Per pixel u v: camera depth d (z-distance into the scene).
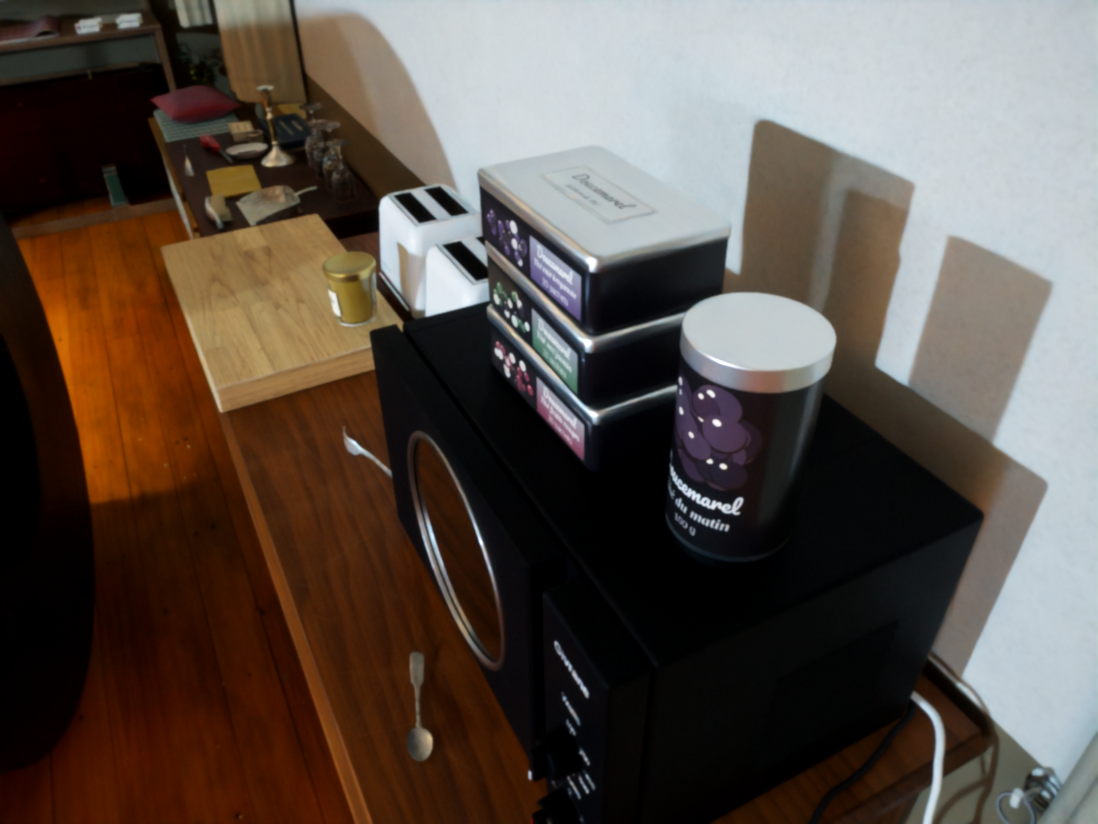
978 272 0.677
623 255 0.573
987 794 0.833
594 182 0.669
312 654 0.872
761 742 0.664
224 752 1.835
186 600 2.184
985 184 0.649
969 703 0.822
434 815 0.733
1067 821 0.640
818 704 0.669
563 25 1.157
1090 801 0.604
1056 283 0.619
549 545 0.614
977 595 0.774
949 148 0.669
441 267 1.217
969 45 0.627
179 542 2.354
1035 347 0.650
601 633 0.550
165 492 2.523
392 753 0.781
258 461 1.125
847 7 0.719
